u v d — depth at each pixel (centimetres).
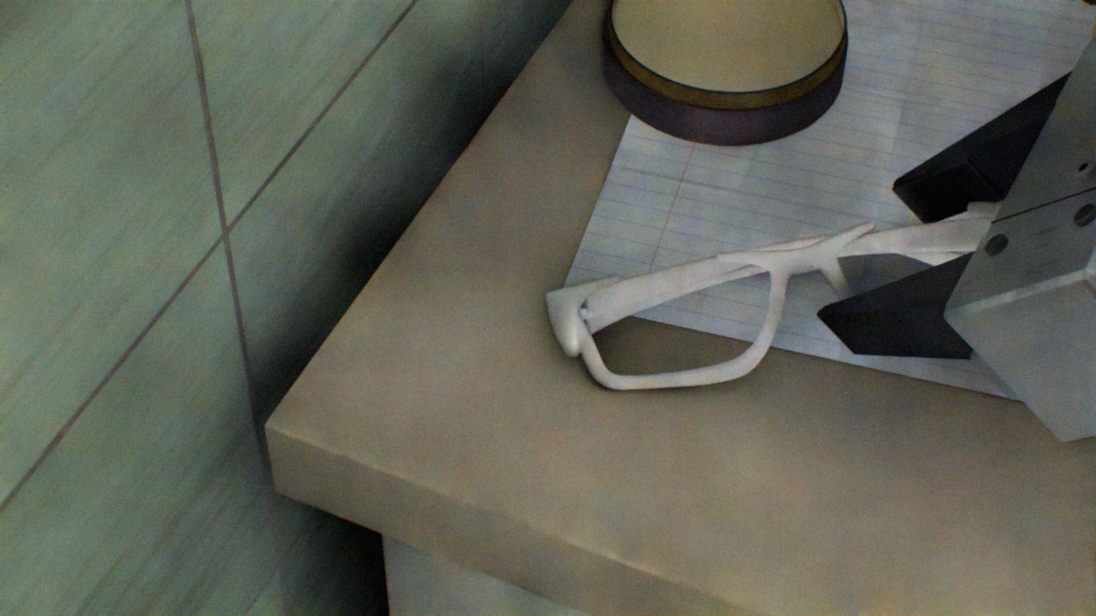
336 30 54.4
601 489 54.0
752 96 61.9
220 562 58.7
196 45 47.5
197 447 54.7
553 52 66.5
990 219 57.6
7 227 42.4
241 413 56.7
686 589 52.0
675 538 52.9
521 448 54.9
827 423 55.7
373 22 56.6
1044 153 49.0
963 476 54.4
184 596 57.1
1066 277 43.6
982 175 56.6
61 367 46.4
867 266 59.7
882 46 66.8
